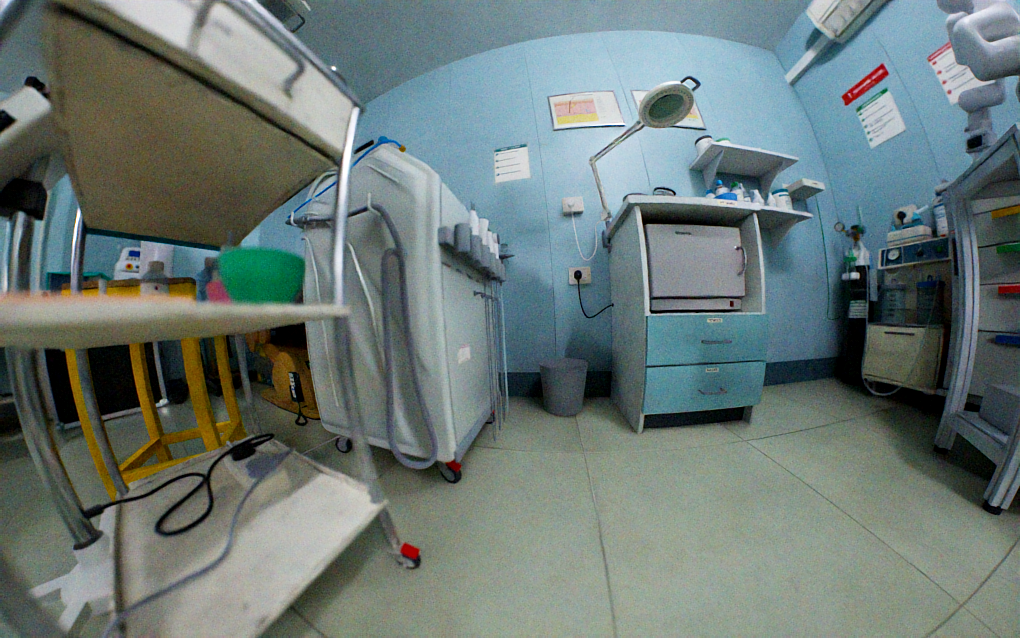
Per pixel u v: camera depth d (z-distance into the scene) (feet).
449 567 0.903
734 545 0.670
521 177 3.422
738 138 2.195
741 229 1.758
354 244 1.470
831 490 0.584
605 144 2.965
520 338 3.770
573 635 0.514
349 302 1.567
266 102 0.302
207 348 4.407
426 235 1.333
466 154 3.612
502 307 3.789
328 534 0.593
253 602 0.247
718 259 1.842
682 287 2.007
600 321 3.403
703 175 2.563
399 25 2.193
